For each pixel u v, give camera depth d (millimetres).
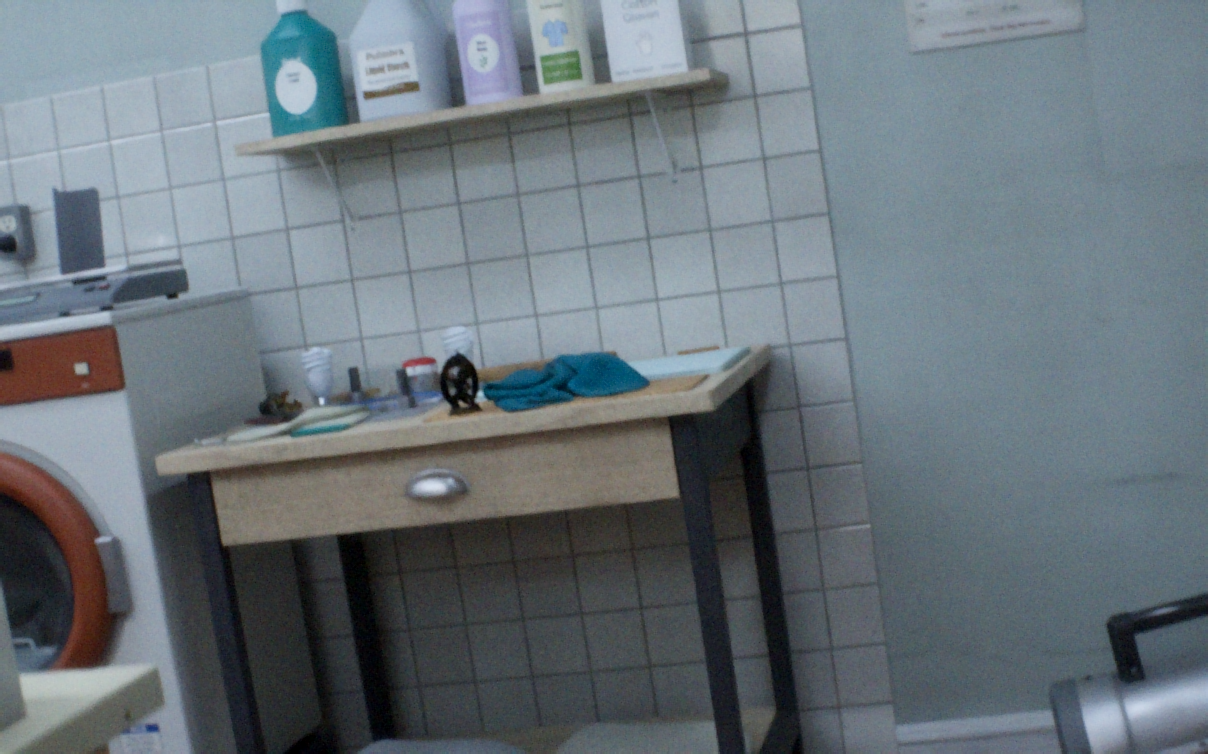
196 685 3017
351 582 3487
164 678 2957
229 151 3510
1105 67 3204
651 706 3492
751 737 3134
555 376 2825
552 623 3507
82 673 1529
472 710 3559
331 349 3520
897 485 3363
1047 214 3255
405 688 3580
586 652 3503
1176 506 3275
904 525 3369
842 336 3342
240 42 3486
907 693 3406
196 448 2908
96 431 2925
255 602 3290
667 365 3075
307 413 2990
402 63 3233
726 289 3370
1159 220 3220
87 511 2955
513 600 3516
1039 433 3304
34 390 2931
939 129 3271
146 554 2936
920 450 3347
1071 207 3245
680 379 2862
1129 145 3213
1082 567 3319
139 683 1493
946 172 3278
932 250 3300
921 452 3347
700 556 2754
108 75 3543
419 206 3455
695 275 3377
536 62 3250
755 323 3368
